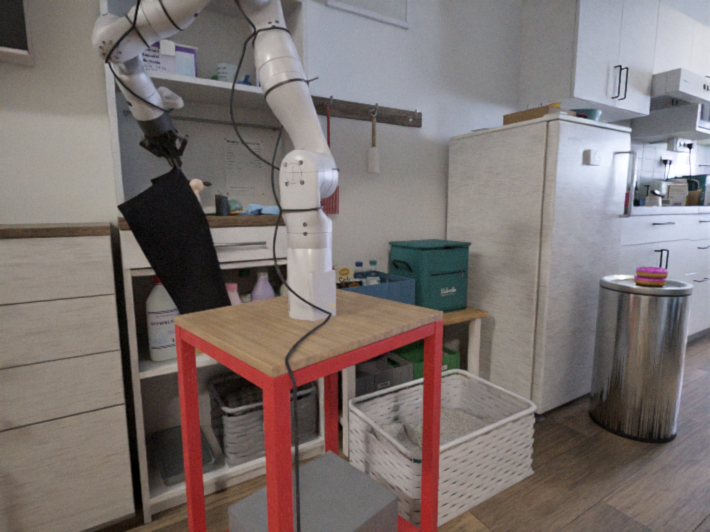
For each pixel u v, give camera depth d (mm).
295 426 541
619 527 1118
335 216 1729
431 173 1983
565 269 1607
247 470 1284
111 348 1026
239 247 1169
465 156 1869
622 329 1524
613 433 1579
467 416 1390
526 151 1594
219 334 693
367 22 1701
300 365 582
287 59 763
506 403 1424
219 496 1246
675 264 2190
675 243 2159
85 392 1007
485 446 1188
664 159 3208
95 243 981
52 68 1177
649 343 1473
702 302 2513
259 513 849
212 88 1224
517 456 1283
